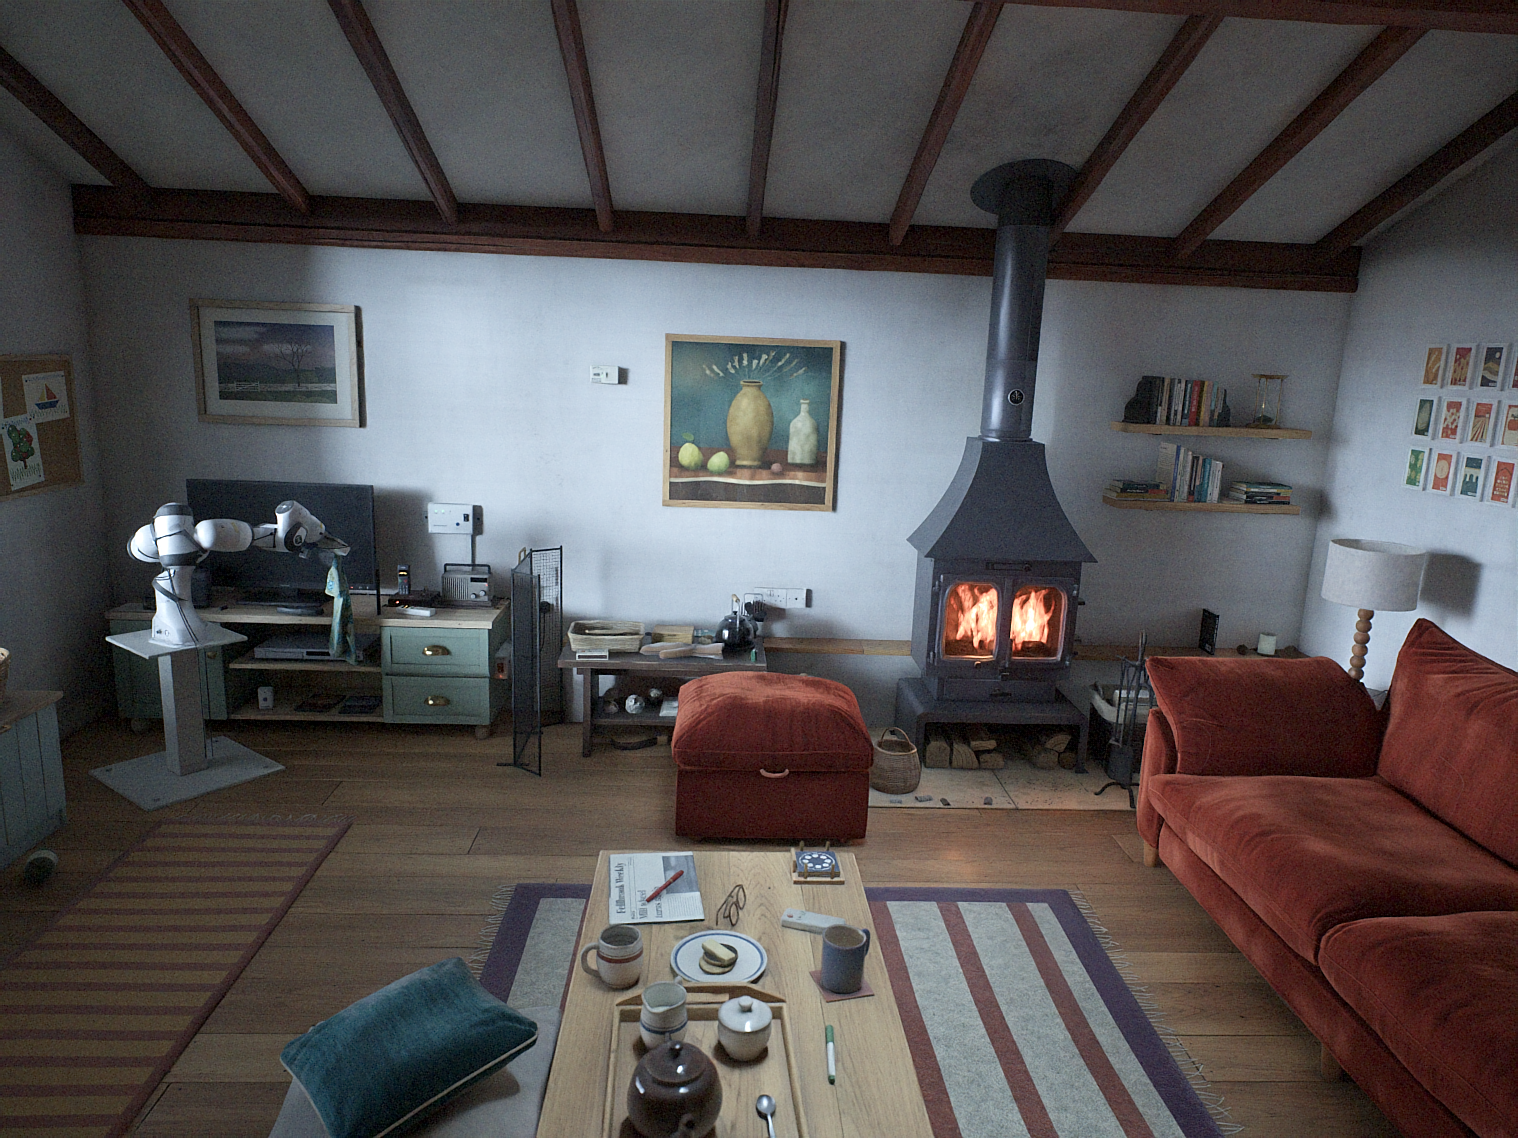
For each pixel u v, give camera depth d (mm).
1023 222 3849
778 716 3356
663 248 4189
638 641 4118
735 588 4539
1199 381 4290
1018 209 3847
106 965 2620
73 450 4076
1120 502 4347
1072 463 4497
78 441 4098
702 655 4043
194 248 4126
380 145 3708
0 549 3692
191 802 3561
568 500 4417
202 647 3608
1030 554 4012
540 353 4282
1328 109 3252
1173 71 3062
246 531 3458
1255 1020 2597
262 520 4188
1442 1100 1961
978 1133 2170
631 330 4281
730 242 4208
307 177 3948
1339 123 3451
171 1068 2272
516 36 3086
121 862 3130
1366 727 3146
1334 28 2977
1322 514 4577
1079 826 3656
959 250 4259
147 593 4410
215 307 4164
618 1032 1705
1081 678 4558
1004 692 4112
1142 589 4638
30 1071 2237
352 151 3752
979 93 3324
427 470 4359
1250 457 4533
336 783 3760
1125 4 2590
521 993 2576
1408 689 3112
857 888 2265
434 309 4223
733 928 2088
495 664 4213
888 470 4463
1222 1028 2560
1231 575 4645
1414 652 3163
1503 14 2553
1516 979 2040
